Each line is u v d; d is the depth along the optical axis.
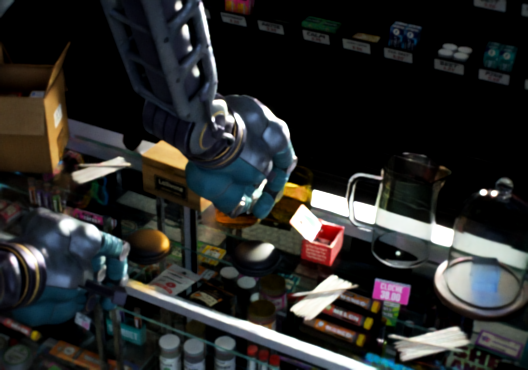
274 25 2.775
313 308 1.257
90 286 1.044
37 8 3.444
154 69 0.818
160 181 1.489
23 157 1.546
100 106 3.546
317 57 2.964
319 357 1.173
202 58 0.845
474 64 2.510
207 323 1.248
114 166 1.583
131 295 1.299
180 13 0.760
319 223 1.390
